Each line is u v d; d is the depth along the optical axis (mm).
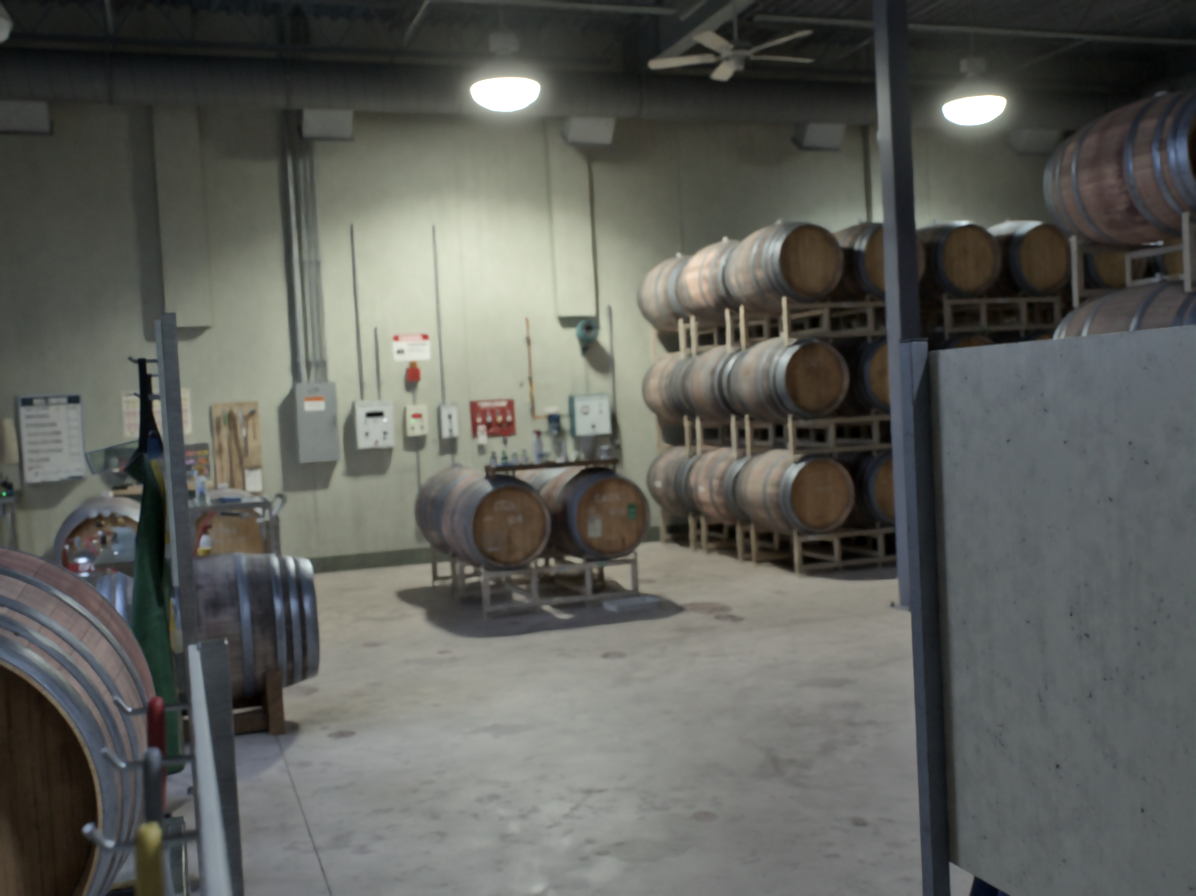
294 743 5365
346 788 4675
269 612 5502
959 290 9698
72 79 9600
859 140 12916
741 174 12468
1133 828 1898
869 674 6077
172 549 3262
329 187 11099
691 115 11479
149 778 978
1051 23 12404
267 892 3686
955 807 2339
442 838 4071
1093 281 10214
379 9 10947
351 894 3636
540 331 11795
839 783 4418
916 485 2325
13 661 1692
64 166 10362
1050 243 10042
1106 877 1961
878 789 4329
